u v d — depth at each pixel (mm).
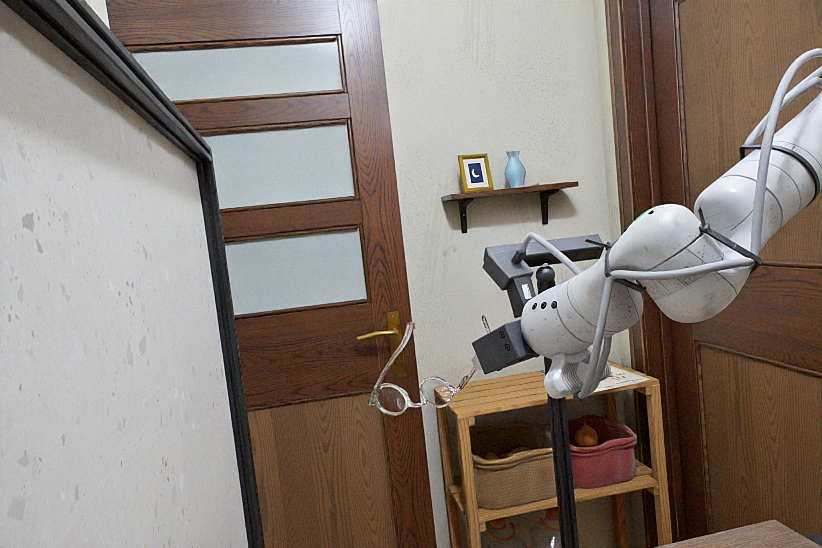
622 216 1875
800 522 1462
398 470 1771
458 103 1859
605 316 512
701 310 482
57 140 280
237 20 1610
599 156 1966
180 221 576
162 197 505
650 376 1761
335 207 1686
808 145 524
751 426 1580
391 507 1780
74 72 318
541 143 1923
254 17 1616
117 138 386
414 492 1783
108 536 282
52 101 280
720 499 1744
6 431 200
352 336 1720
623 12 1768
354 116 1676
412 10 1812
